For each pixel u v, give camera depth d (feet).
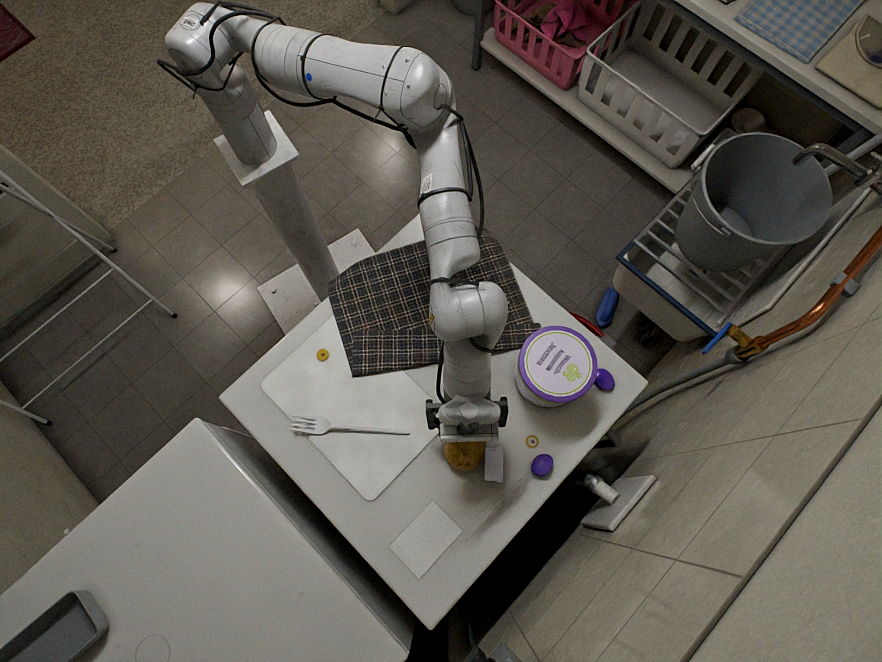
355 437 3.403
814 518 1.628
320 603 3.142
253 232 7.474
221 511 3.295
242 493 3.324
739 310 4.799
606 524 3.118
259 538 3.248
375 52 2.441
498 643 3.228
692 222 4.553
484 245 3.773
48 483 5.944
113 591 3.174
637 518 2.893
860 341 2.281
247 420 3.453
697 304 5.532
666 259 5.679
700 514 2.270
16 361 6.985
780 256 5.068
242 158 3.853
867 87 4.645
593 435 3.399
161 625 3.119
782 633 1.366
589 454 5.780
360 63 2.464
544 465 3.292
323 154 7.820
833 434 1.872
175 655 3.074
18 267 6.644
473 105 8.031
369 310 3.645
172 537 3.256
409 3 8.594
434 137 2.580
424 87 2.349
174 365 6.944
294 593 3.159
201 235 7.471
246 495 3.320
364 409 3.453
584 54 6.843
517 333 3.576
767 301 4.142
